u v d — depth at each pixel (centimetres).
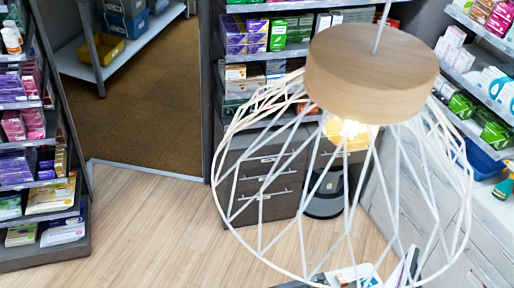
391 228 290.9
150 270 272.7
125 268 272.7
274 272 277.3
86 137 352.7
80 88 397.1
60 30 407.9
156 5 461.9
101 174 325.8
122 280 267.0
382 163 284.7
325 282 159.6
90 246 279.1
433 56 69.5
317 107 253.7
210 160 304.6
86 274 268.6
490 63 229.2
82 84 401.5
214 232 295.5
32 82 193.4
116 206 305.8
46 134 217.4
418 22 229.2
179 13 479.7
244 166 256.3
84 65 393.6
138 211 303.9
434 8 223.8
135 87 404.5
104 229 291.8
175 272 272.7
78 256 273.1
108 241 285.5
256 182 269.3
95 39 412.7
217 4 227.5
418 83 63.9
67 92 391.6
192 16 508.8
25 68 197.3
